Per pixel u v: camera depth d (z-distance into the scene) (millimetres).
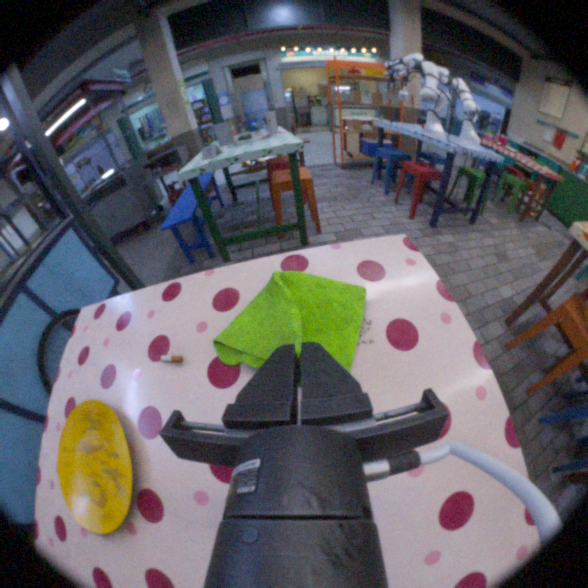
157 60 1030
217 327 246
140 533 85
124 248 2083
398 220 1555
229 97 3629
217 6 751
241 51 2574
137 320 273
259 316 225
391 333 207
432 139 1008
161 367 218
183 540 89
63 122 1038
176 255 1692
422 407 83
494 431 110
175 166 1878
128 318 279
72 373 220
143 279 1566
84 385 205
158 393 196
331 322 217
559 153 987
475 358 164
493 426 113
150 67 1067
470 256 1192
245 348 207
